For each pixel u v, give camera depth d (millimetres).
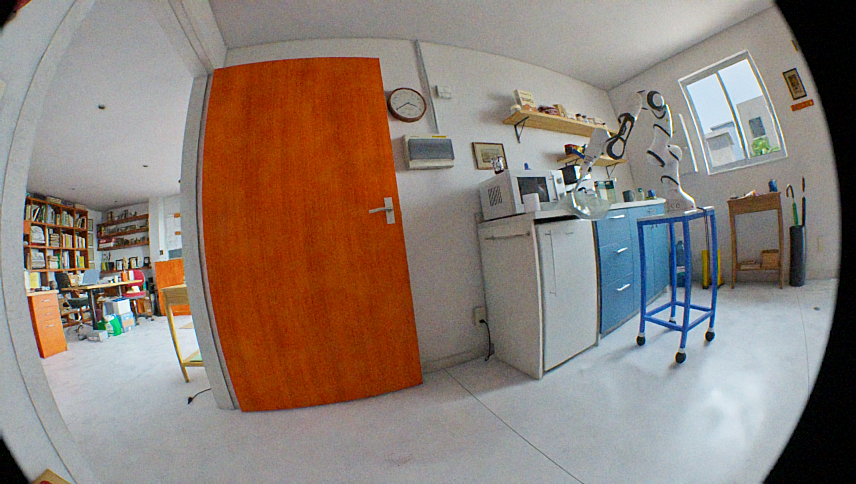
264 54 1437
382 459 787
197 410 1031
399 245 1414
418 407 1153
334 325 1287
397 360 1359
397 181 1590
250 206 1219
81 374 940
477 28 1571
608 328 1296
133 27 749
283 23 1299
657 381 716
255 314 1182
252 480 608
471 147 1737
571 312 1228
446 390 1280
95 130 1415
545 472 546
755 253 840
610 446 527
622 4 980
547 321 1179
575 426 717
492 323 1600
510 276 1393
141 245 3920
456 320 1614
